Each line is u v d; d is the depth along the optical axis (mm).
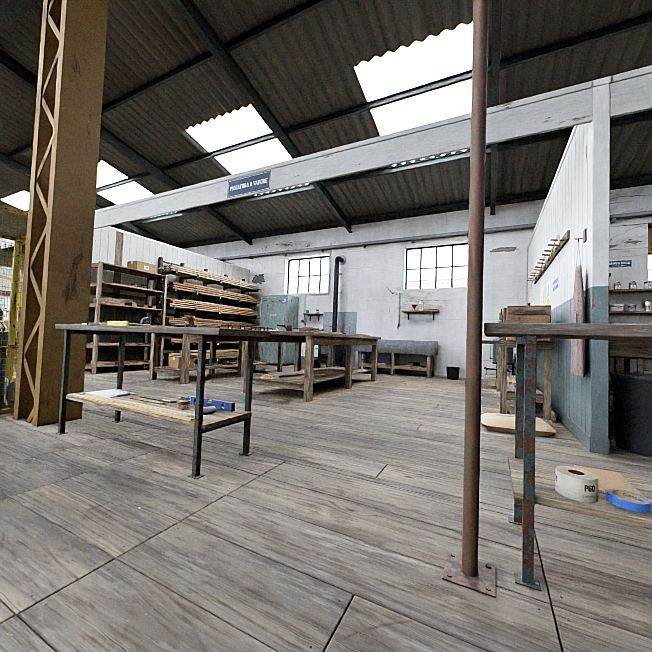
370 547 1162
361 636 812
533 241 5713
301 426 2718
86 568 1009
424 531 1274
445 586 989
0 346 2726
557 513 1449
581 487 1001
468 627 849
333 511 1396
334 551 1133
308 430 2608
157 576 987
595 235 2368
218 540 1171
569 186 3105
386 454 2123
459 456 2136
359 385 5300
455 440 2484
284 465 1877
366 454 2109
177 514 1328
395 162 3086
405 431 2682
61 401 2301
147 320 2221
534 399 1022
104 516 1295
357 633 820
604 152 2368
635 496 1009
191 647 768
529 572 1005
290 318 8552
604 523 1381
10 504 1357
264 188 3793
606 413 2289
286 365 8455
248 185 3907
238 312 8543
